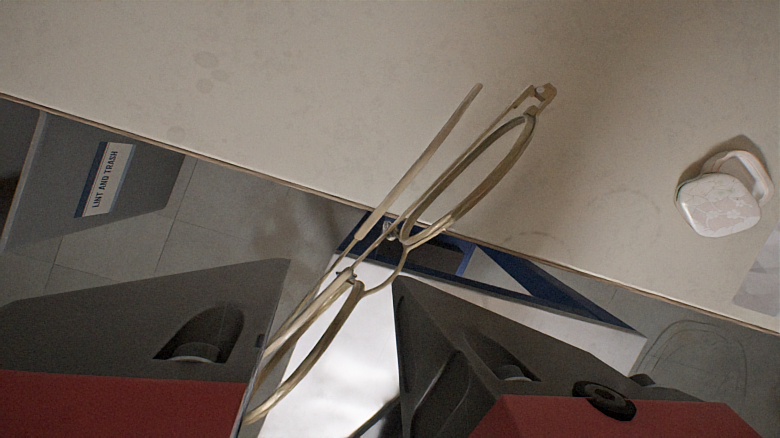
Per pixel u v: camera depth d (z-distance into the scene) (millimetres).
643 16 285
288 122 281
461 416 53
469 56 281
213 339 52
